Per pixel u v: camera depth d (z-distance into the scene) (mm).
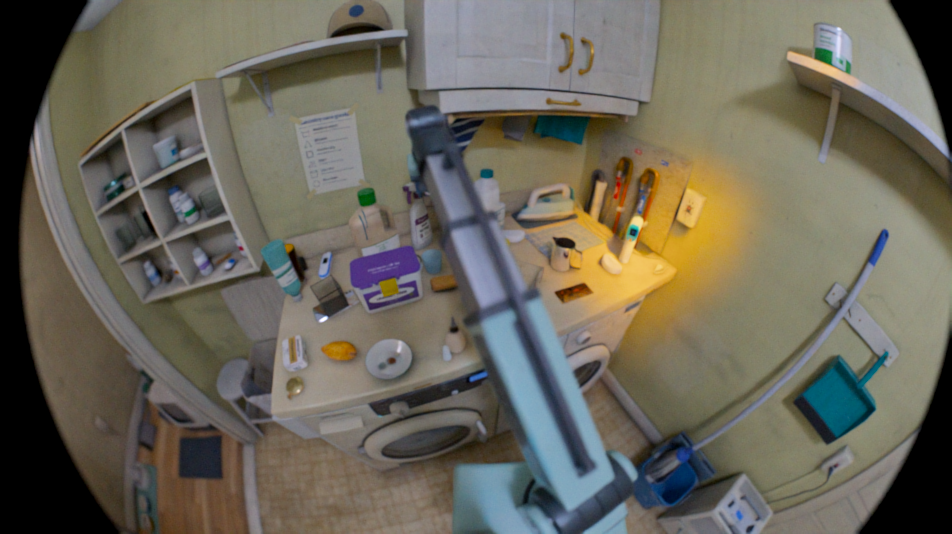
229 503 554
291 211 821
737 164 582
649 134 865
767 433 482
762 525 265
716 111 591
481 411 886
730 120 558
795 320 451
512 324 334
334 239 936
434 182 408
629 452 1052
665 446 860
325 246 934
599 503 256
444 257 945
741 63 448
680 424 902
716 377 739
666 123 781
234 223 592
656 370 1046
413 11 512
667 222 880
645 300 1071
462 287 393
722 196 659
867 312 209
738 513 369
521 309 317
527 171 1154
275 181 741
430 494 920
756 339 586
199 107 385
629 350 1209
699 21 500
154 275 538
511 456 1100
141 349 411
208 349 877
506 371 312
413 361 606
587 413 315
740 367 641
